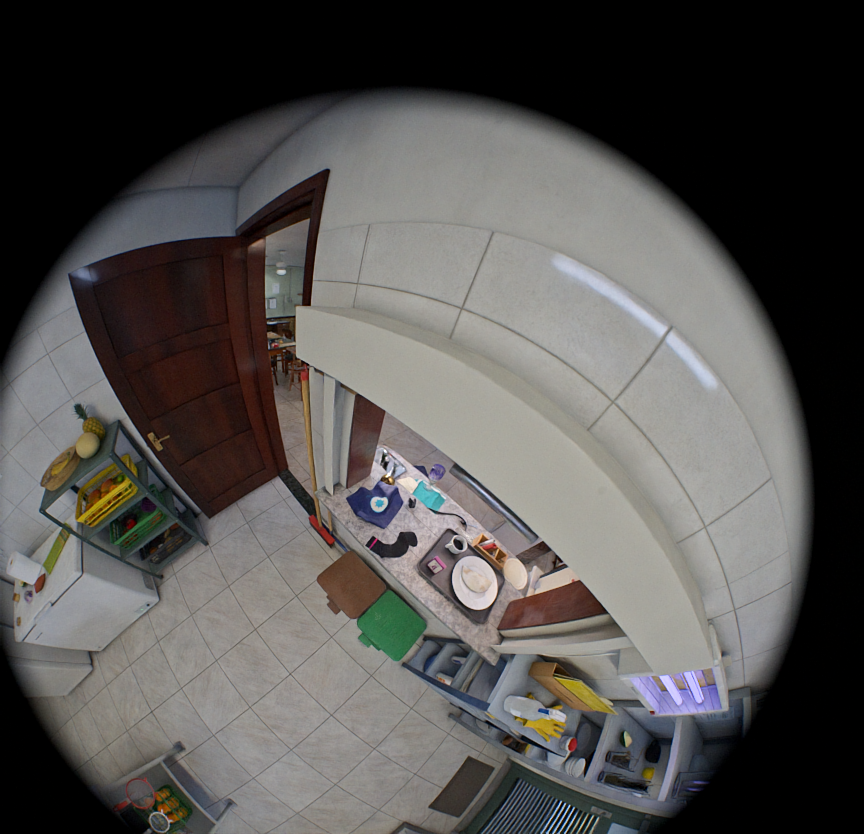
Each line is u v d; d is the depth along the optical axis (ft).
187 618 3.340
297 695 3.315
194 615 3.467
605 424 0.667
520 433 0.616
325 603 4.837
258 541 5.209
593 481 0.501
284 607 4.463
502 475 0.756
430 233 0.567
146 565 3.279
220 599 3.979
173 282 1.006
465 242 0.530
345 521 2.773
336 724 3.121
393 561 2.620
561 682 1.393
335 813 1.505
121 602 2.010
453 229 0.498
